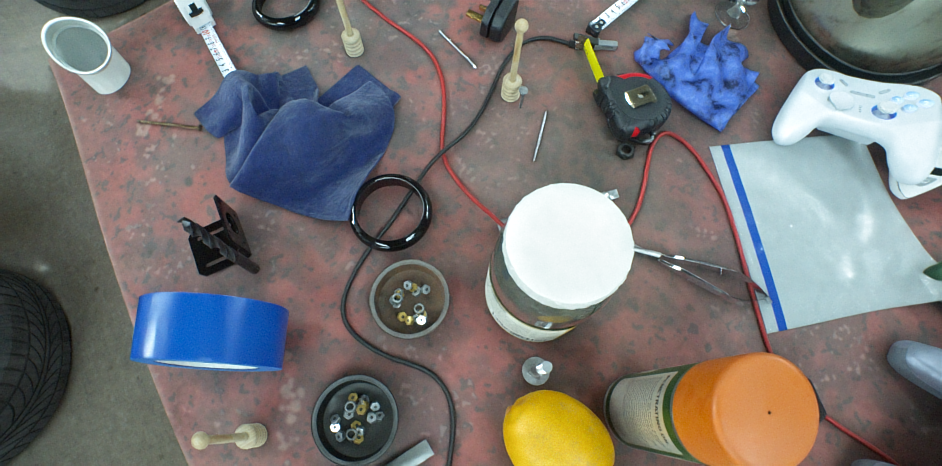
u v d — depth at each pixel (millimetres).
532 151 514
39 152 1496
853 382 438
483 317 457
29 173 1471
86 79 508
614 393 413
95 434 1223
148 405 1252
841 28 496
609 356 446
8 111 1544
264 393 434
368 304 460
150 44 558
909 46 482
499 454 419
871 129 464
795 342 451
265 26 554
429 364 443
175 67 547
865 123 464
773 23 568
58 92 1571
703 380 265
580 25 567
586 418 373
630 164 509
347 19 505
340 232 483
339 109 496
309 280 467
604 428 378
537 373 406
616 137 510
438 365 443
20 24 1658
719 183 503
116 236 480
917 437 423
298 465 415
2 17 1663
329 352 446
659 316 459
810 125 486
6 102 1555
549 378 440
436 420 428
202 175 502
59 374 1221
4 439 1133
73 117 526
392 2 576
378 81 538
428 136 519
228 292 463
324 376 439
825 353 447
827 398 433
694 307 461
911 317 458
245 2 577
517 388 437
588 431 365
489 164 509
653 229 486
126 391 1262
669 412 294
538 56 552
